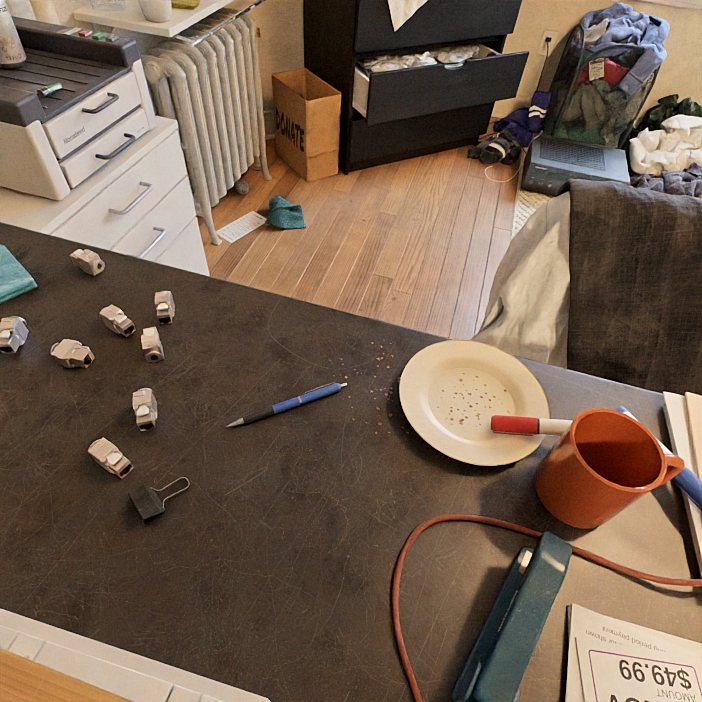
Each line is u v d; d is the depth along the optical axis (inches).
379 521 17.77
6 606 15.23
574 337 32.40
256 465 18.89
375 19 69.31
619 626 15.77
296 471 18.84
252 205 80.29
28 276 24.19
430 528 17.73
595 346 32.11
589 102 86.35
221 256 71.35
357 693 14.36
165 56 55.37
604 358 32.22
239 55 65.67
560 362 34.74
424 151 93.87
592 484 15.68
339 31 73.62
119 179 40.99
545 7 92.79
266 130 94.30
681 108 91.78
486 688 13.16
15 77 36.81
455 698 14.09
